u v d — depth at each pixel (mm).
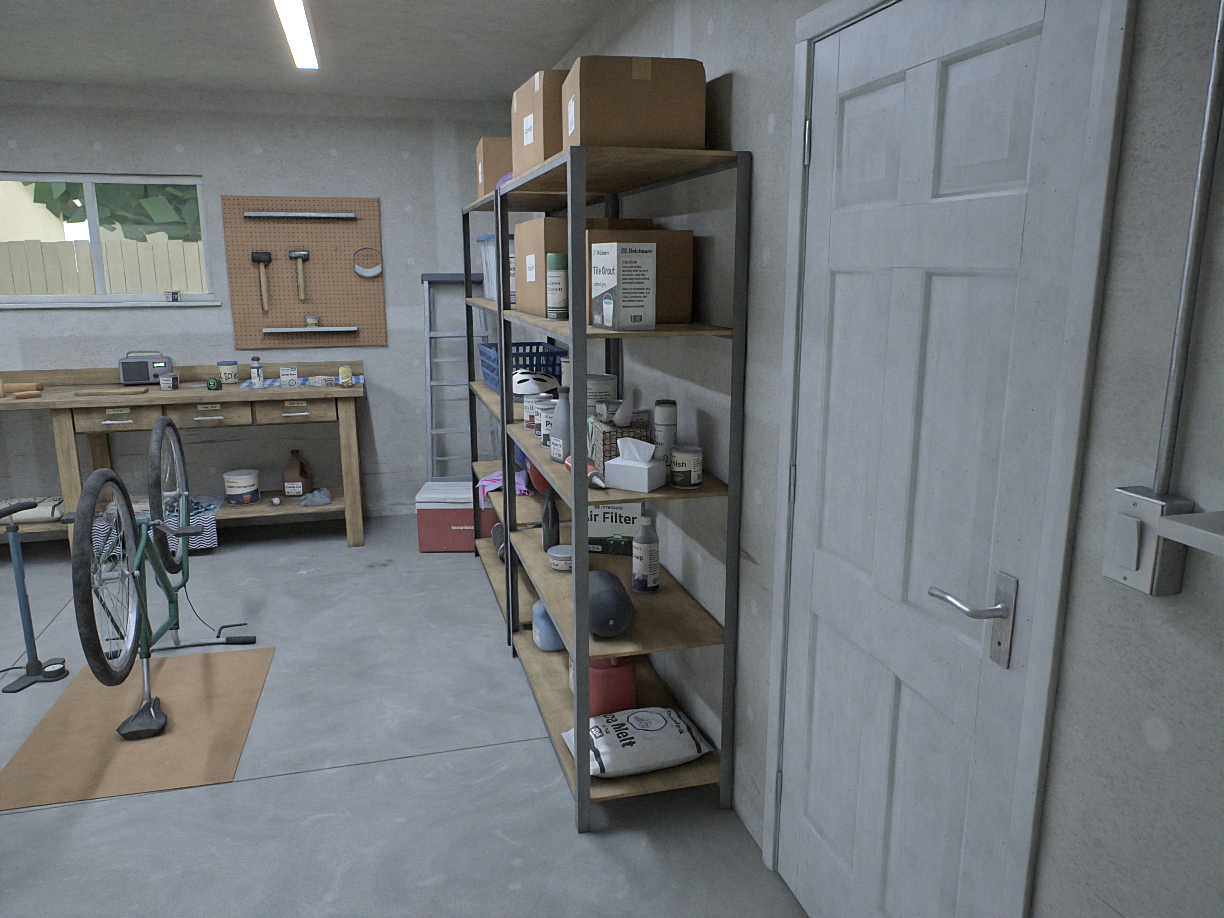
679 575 2914
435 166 5211
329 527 5320
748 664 2397
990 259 1373
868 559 1788
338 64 4226
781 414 2075
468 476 5312
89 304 4857
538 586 2864
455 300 5404
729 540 2385
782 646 2162
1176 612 1087
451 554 4819
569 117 2415
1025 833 1350
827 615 1950
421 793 2644
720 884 2253
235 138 4905
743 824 2494
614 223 2775
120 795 2634
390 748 2890
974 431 1440
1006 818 1414
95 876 2288
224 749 2879
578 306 2141
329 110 4999
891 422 1664
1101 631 1203
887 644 1722
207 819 2522
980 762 1469
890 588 1701
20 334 4831
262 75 4467
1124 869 1189
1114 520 1110
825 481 1947
